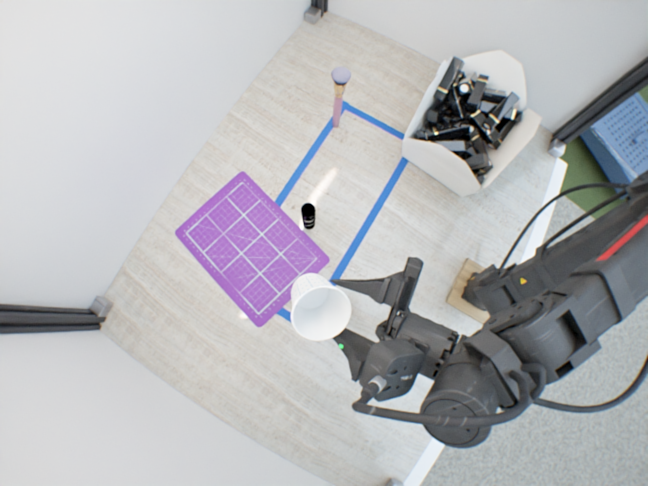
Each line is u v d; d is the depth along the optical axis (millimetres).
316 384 561
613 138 1395
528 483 1223
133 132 453
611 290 235
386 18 661
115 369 481
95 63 328
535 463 1243
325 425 547
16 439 230
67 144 354
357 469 530
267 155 646
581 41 449
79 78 319
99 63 333
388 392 271
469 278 590
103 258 535
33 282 400
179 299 589
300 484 469
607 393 1303
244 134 655
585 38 440
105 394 397
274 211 620
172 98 489
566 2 412
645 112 1438
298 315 402
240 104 670
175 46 428
